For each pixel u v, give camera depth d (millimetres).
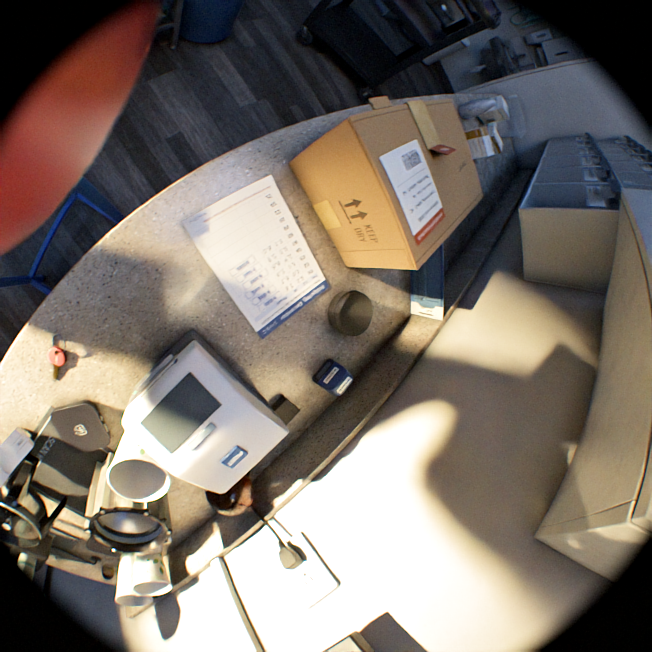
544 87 493
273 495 372
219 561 296
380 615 168
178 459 203
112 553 243
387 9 956
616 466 72
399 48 1235
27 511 116
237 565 293
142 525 225
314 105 1088
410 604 167
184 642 166
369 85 1074
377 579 211
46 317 178
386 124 212
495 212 717
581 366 257
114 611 216
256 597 235
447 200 306
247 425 239
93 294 213
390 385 440
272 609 213
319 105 1103
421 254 294
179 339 293
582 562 89
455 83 1536
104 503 171
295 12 740
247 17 638
